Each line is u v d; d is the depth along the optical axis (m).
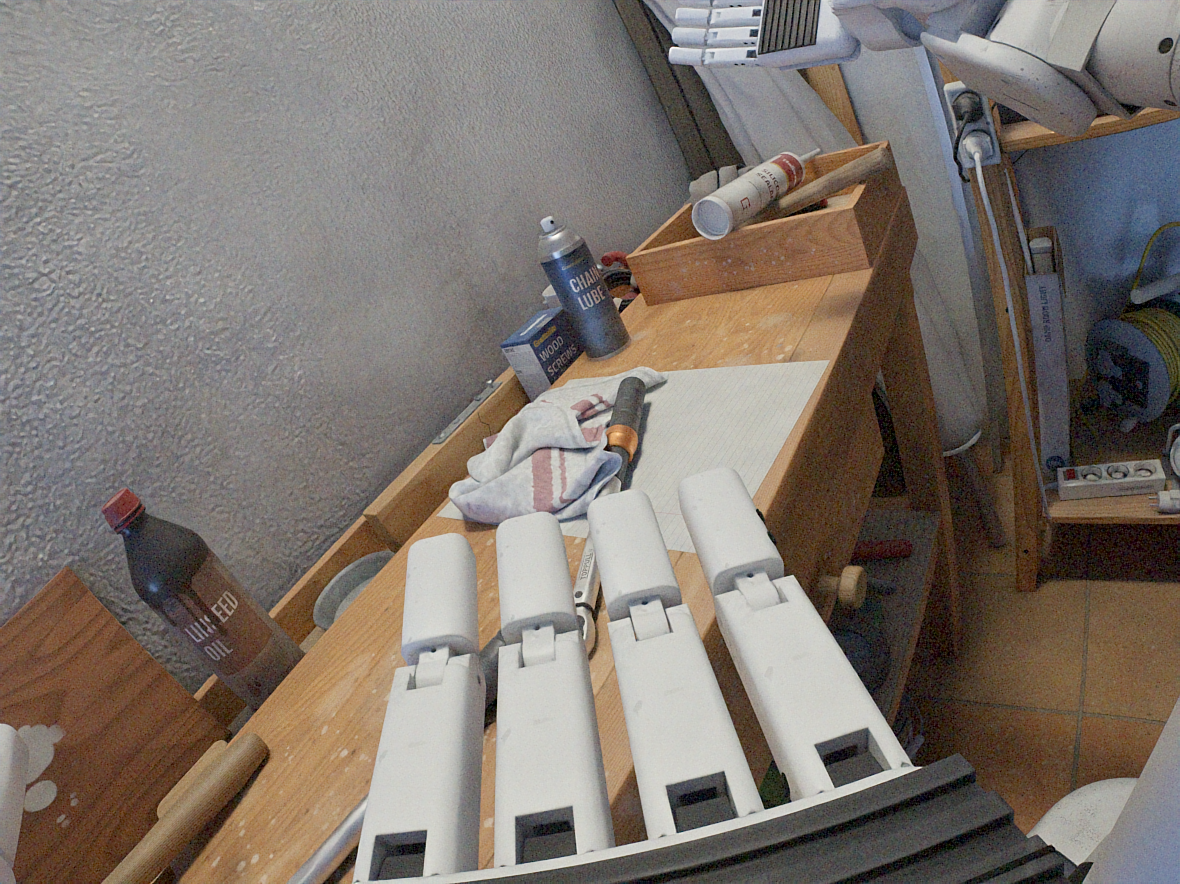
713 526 0.124
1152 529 1.077
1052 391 0.983
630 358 0.727
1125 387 0.982
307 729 0.439
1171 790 0.074
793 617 0.101
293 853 0.342
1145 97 0.230
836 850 0.051
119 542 0.534
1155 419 1.037
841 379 0.545
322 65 0.685
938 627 1.098
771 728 0.086
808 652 0.093
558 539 0.133
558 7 1.011
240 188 0.622
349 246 0.732
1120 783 0.519
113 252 0.522
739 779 0.076
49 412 0.481
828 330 0.580
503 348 0.781
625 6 1.117
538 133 0.974
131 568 0.455
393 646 0.481
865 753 0.077
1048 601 1.102
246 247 0.633
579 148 1.050
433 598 0.124
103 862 0.437
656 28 1.136
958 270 1.320
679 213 0.893
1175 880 0.081
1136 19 0.215
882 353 0.655
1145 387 0.929
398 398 0.787
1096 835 0.495
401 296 0.790
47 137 0.463
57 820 0.424
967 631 1.156
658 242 0.847
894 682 0.747
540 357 0.763
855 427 0.572
